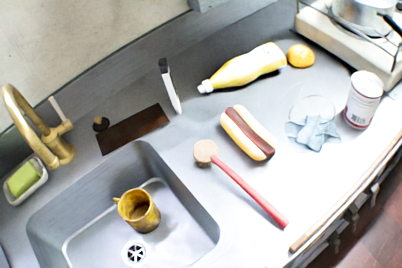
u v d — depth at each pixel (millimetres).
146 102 792
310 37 754
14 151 759
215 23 855
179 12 770
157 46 806
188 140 702
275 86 726
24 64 629
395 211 1309
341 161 588
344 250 1301
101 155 736
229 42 845
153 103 784
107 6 650
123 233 799
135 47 770
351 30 652
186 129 719
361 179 531
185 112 745
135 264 747
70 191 724
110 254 776
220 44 848
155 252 754
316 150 608
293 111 677
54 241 782
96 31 681
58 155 735
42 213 715
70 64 702
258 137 616
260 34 838
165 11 745
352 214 760
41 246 704
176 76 817
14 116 462
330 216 516
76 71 725
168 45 823
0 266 584
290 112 678
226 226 581
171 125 735
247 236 563
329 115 649
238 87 749
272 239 548
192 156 678
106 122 779
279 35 821
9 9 520
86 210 797
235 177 590
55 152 725
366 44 633
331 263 1290
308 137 618
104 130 768
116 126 765
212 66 807
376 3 548
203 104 745
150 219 736
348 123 625
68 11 605
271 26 849
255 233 562
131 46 761
